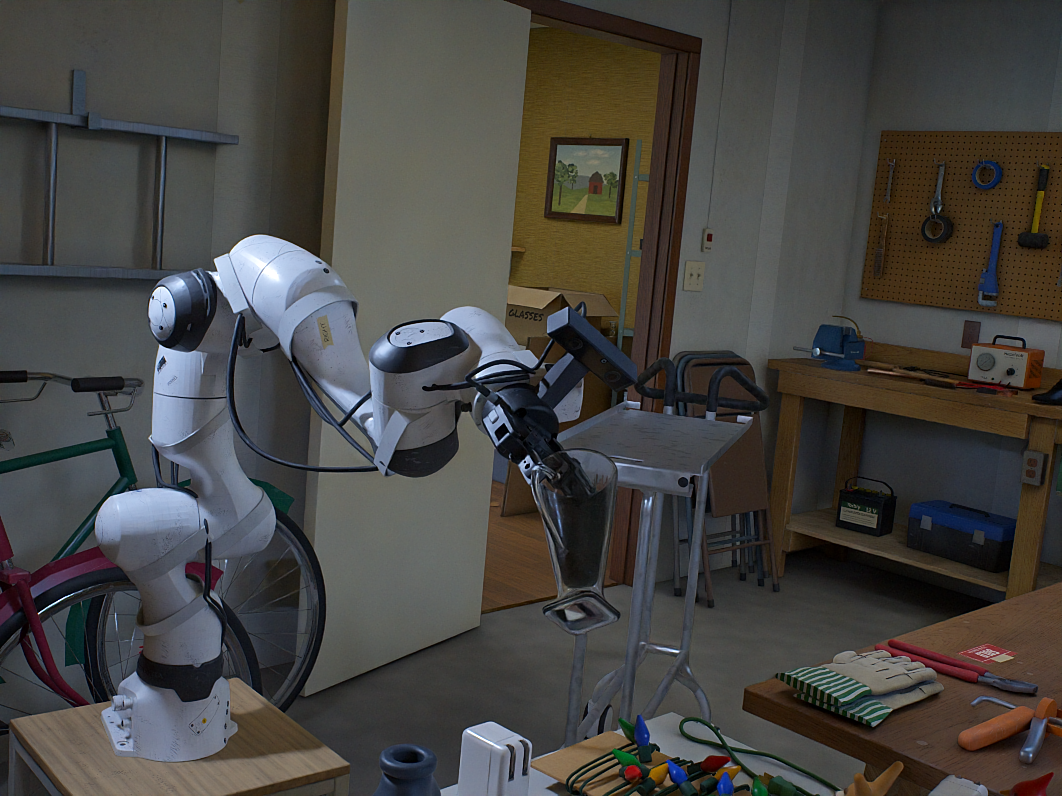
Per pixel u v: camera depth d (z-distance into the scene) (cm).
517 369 132.8
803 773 147.7
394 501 358.9
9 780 184.1
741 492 469.3
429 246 354.4
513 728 332.1
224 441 172.2
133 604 326.9
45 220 288.7
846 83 515.0
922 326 513.6
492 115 370.9
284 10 328.2
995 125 487.2
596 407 591.7
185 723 174.6
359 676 359.3
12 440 202.6
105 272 298.1
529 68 680.2
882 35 521.8
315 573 316.9
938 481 511.1
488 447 397.3
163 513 169.0
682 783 132.6
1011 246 482.0
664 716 161.4
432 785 121.1
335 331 150.6
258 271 151.6
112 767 170.8
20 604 222.9
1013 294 482.1
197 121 316.3
